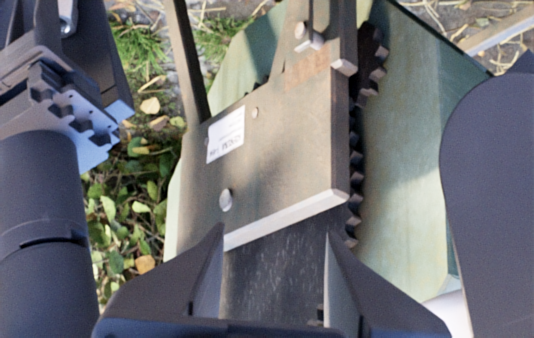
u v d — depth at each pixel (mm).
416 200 833
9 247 401
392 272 837
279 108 919
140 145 2777
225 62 1192
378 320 183
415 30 891
